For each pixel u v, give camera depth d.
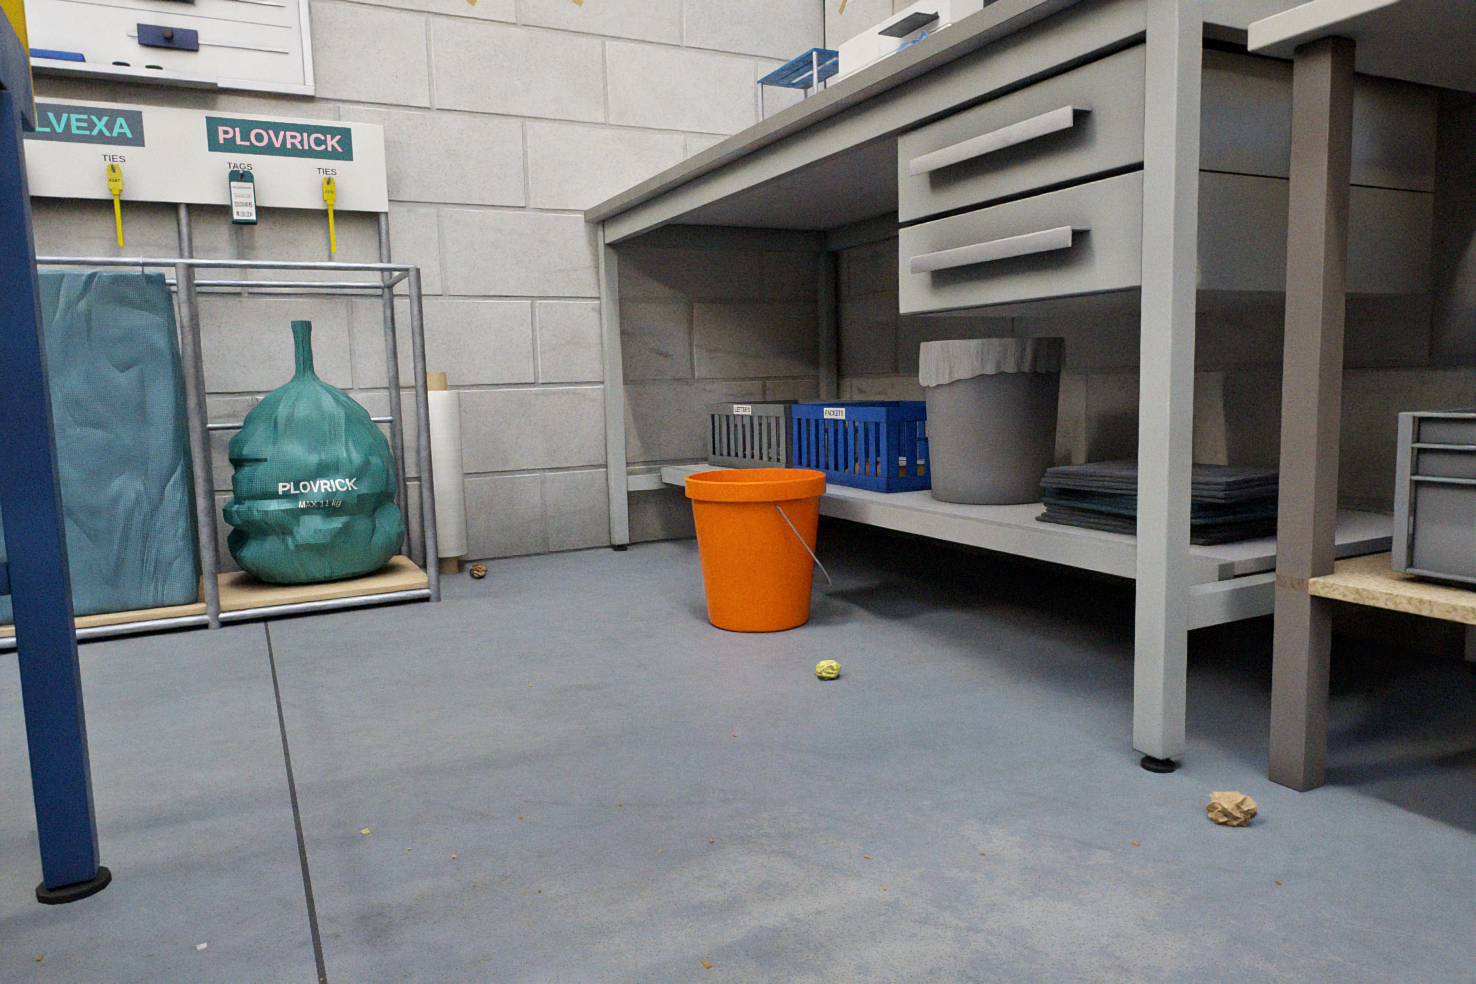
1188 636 1.673
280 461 2.030
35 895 0.915
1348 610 1.068
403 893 0.899
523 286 2.554
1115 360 2.029
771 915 0.844
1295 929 0.801
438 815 1.060
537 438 2.606
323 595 2.018
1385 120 1.269
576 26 2.555
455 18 2.425
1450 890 0.853
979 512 1.662
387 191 2.342
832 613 1.907
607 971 0.771
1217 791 1.063
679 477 2.593
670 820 1.032
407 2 2.369
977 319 2.391
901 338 2.665
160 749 1.281
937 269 1.362
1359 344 1.590
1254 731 1.233
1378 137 1.266
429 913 0.864
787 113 1.646
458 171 2.456
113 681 1.593
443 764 1.203
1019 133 1.204
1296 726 1.053
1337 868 0.895
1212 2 1.039
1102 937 0.798
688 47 2.701
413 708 1.416
